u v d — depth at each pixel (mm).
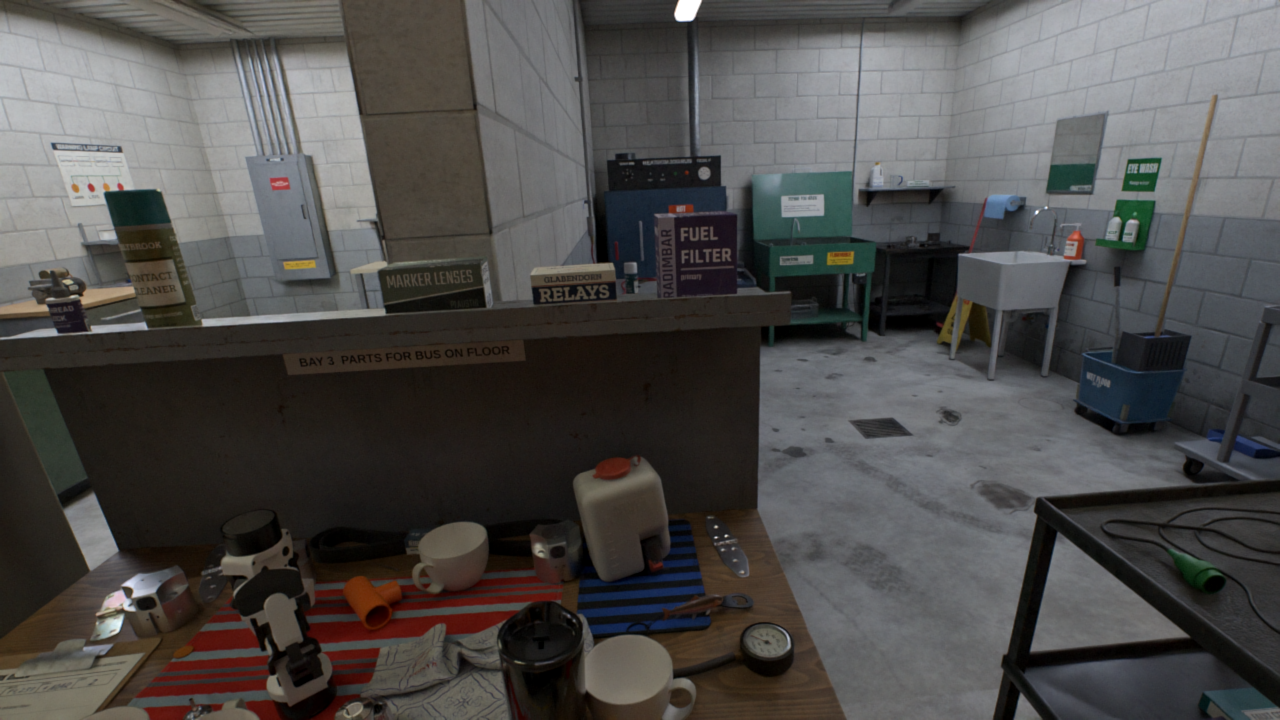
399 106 959
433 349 980
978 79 5223
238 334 774
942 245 5607
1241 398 2613
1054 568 2301
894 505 2803
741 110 5555
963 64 5431
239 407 992
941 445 3396
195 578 979
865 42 5419
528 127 1524
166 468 1021
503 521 1100
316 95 5269
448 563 878
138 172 4575
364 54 930
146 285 808
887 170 5827
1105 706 1118
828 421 3802
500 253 1084
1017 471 3062
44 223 3778
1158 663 1209
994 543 2477
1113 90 3800
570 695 584
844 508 2798
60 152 3907
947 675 1833
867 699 1763
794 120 5617
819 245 5226
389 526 1089
